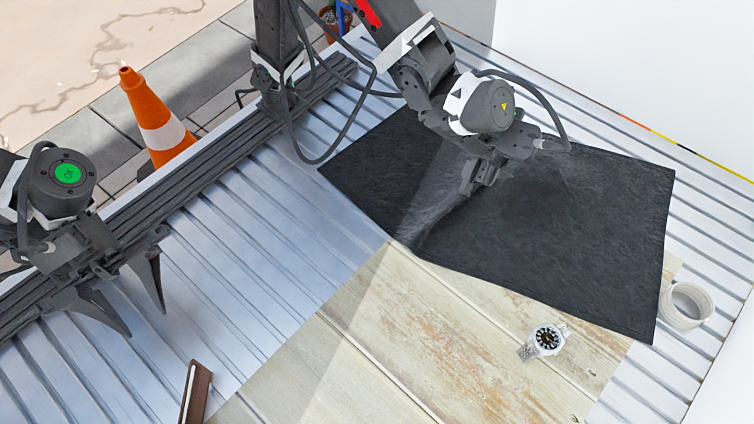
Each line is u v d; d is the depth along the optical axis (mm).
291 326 672
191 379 580
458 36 992
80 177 510
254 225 763
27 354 675
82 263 542
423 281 702
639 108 832
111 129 1978
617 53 792
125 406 622
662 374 623
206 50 2227
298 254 746
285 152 841
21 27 2358
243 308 689
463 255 718
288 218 768
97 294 582
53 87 2122
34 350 665
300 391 625
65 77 2155
